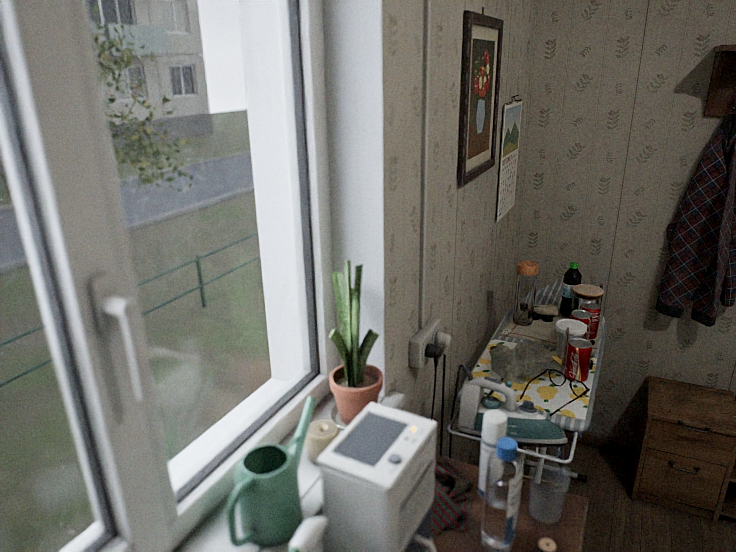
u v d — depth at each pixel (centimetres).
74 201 60.7
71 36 57.6
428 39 118.0
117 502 74.1
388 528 86.0
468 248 176.6
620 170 221.3
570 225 237.2
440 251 150.5
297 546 78.1
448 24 130.8
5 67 54.8
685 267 214.7
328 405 125.2
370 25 100.6
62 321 64.7
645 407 236.3
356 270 110.8
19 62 53.9
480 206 182.8
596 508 228.6
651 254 226.5
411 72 115.0
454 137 147.3
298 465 96.8
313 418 120.7
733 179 195.3
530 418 136.6
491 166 180.8
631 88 210.1
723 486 213.1
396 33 105.8
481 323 209.7
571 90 219.6
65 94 57.9
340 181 114.3
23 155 57.7
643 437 221.8
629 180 221.0
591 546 210.5
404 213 122.8
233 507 79.7
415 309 138.8
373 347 124.7
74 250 61.6
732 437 205.5
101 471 73.0
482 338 215.2
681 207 211.6
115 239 69.0
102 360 67.2
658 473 223.3
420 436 93.5
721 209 200.5
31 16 53.5
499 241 217.7
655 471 223.6
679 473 219.4
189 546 88.6
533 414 136.3
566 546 106.6
